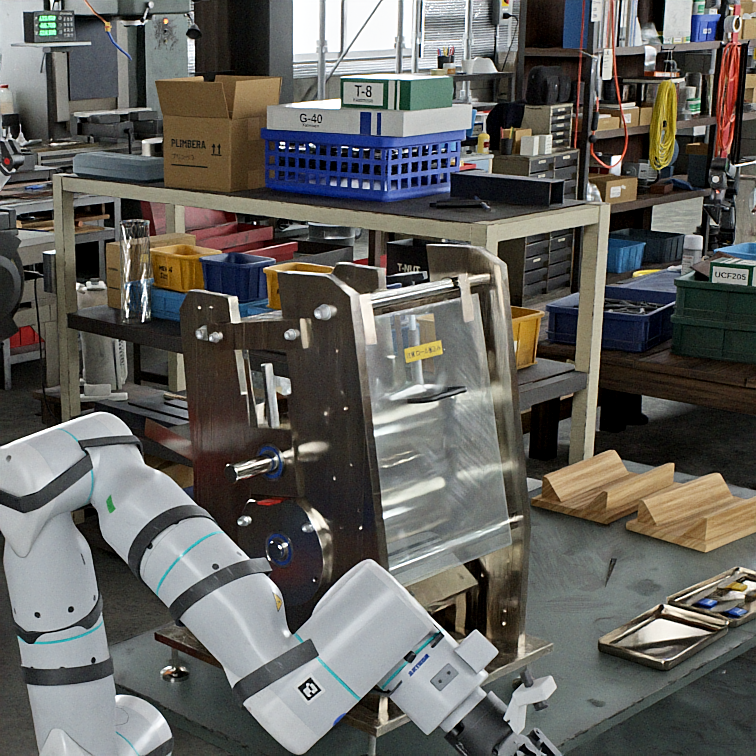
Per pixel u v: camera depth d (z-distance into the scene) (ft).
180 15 32.236
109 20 30.990
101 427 5.856
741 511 11.286
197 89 13.713
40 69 30.512
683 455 20.221
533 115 29.214
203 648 8.835
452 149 27.013
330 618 5.310
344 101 13.294
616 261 31.705
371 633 5.247
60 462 5.643
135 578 16.291
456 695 5.455
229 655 5.387
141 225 14.953
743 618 9.705
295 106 13.492
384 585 5.269
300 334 7.790
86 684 5.873
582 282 12.901
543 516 11.819
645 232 33.890
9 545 5.776
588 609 10.027
